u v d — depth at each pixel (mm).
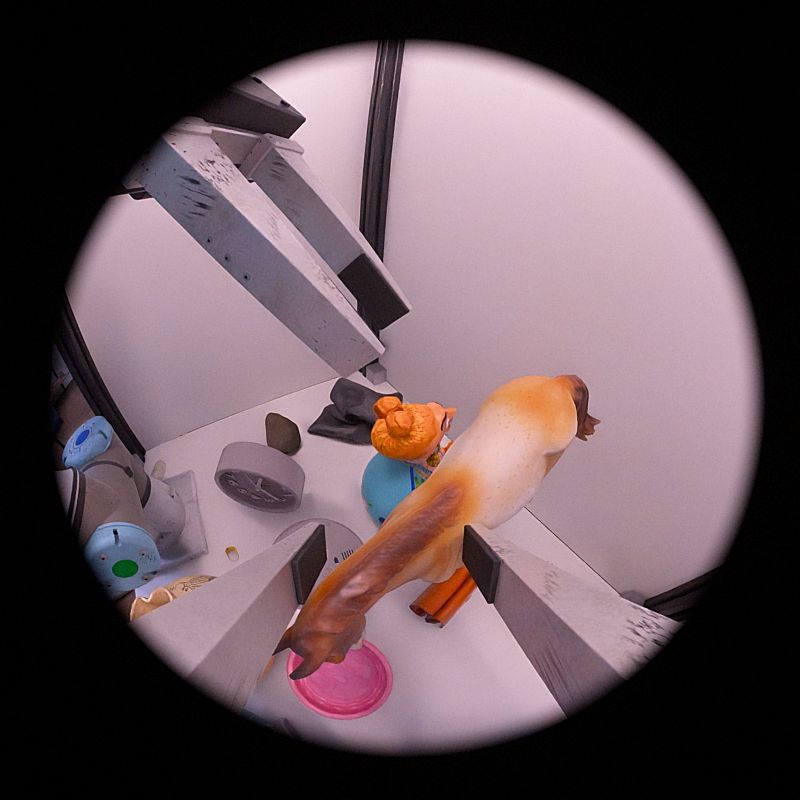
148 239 203
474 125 201
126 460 180
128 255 190
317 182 84
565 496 314
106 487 115
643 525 206
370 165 340
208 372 413
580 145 129
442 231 340
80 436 128
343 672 172
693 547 134
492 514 100
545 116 132
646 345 176
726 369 100
